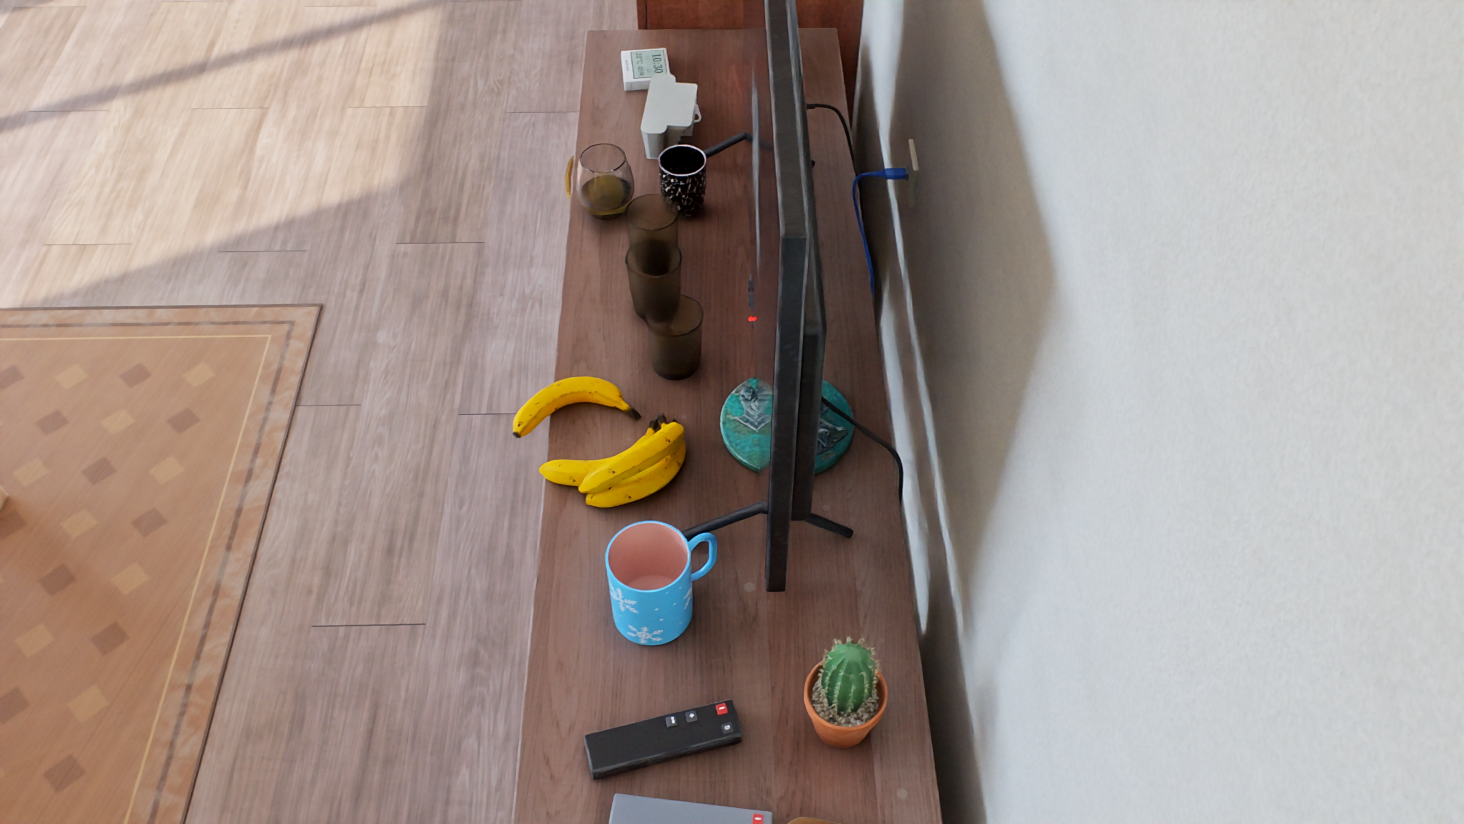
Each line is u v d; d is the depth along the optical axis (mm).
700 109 2116
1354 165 559
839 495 1598
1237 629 692
